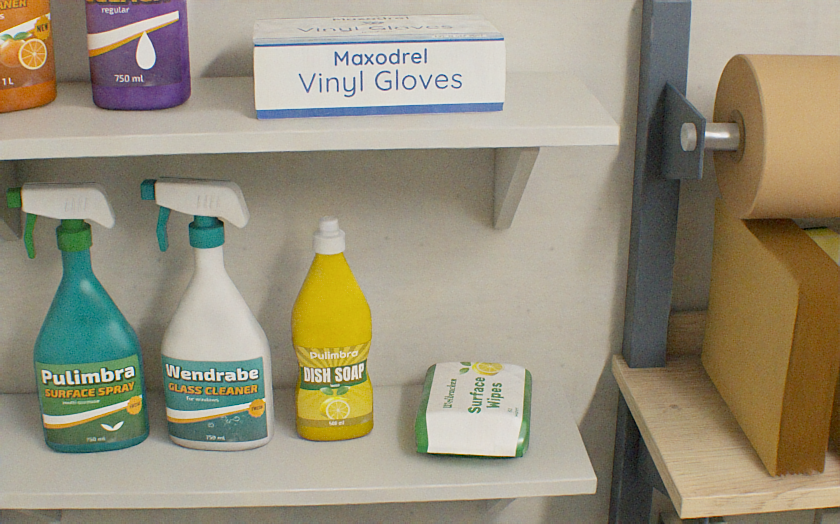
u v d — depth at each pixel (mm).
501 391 1181
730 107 1092
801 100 1010
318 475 1129
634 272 1236
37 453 1157
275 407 1254
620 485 1320
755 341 1092
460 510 1372
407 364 1300
